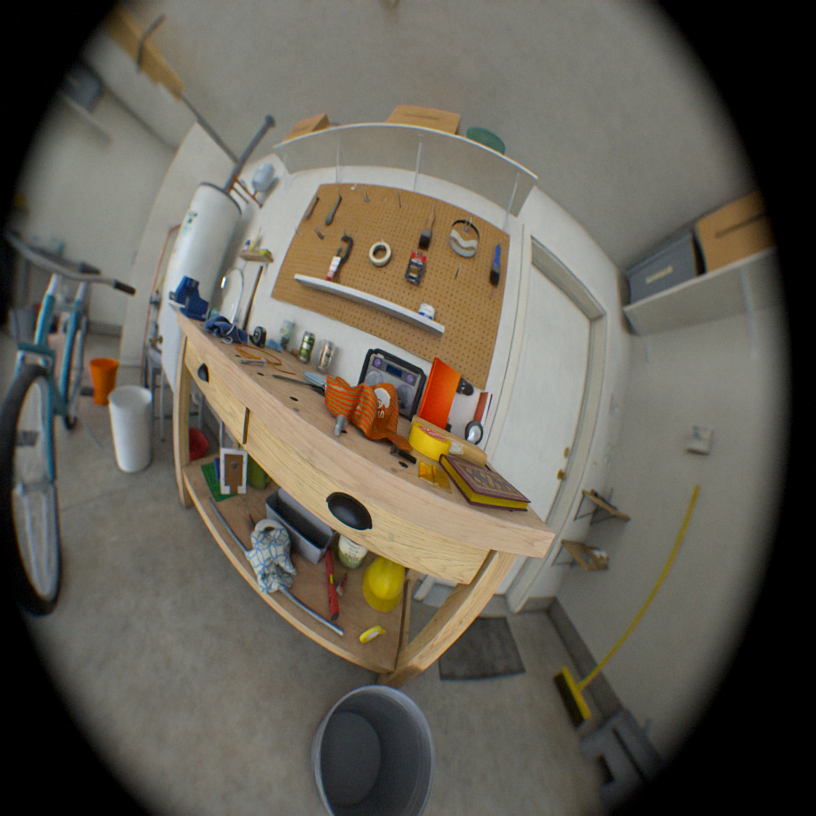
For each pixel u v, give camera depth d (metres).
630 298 0.522
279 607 0.398
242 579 0.495
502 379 0.812
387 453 0.326
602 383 0.648
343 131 0.651
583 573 0.538
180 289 0.338
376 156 0.817
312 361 0.968
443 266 0.828
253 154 1.056
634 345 0.512
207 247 0.752
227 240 0.940
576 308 0.819
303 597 0.471
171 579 0.217
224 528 0.483
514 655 0.432
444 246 0.824
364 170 0.918
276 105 0.586
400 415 0.760
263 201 1.082
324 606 0.481
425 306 0.764
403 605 0.651
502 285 0.777
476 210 0.808
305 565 0.611
